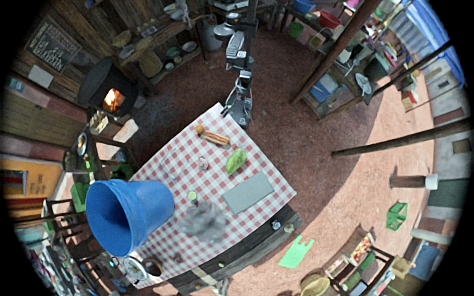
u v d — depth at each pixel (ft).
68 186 4.049
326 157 4.606
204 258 1.801
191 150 2.217
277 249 3.872
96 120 3.657
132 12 2.496
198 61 5.534
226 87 5.190
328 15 3.713
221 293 2.649
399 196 3.978
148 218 1.202
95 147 2.507
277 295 3.239
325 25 3.826
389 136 4.834
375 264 3.025
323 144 4.722
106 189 1.207
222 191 2.081
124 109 4.060
